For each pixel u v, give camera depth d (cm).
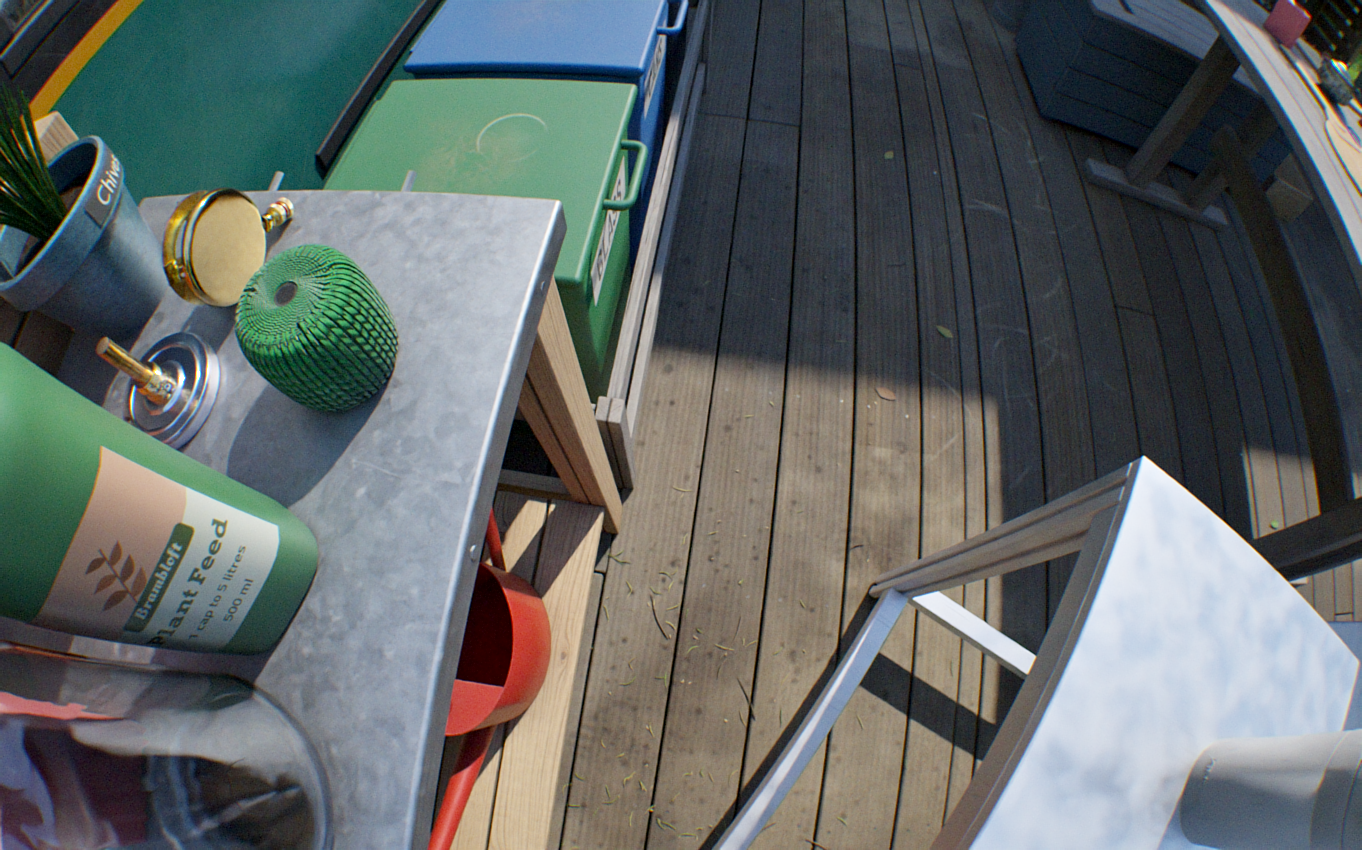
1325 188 53.7
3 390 9.7
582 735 94.8
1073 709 32.9
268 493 28.6
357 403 29.7
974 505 110.8
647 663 99.7
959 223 137.5
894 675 98.9
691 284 128.4
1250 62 65.9
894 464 113.8
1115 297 131.1
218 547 19.6
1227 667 33.1
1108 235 139.2
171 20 39.4
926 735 94.7
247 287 25.3
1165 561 36.6
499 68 74.3
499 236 34.9
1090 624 35.1
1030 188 143.8
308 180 72.0
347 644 25.9
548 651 77.8
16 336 27.3
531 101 70.1
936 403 118.9
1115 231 140.0
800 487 111.9
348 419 30.3
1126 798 30.1
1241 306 133.1
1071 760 31.6
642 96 82.4
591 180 64.7
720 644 101.2
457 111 69.7
